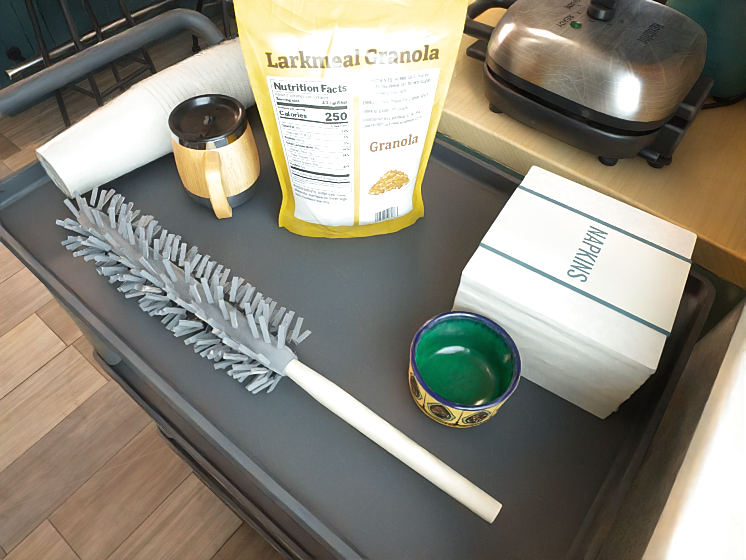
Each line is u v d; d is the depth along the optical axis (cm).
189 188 56.3
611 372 40.9
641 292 42.2
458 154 62.8
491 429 44.7
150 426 131.1
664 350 50.0
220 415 44.6
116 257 47.8
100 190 60.5
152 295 45.8
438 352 46.9
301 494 40.9
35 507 118.0
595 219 47.1
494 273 43.0
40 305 151.6
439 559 38.4
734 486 26.5
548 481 42.2
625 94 51.3
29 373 138.4
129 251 49.6
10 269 159.2
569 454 43.6
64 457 125.3
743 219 55.0
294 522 71.7
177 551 114.0
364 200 50.6
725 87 66.0
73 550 113.1
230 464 76.2
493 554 38.7
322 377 43.0
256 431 43.9
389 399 46.1
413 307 52.1
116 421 131.5
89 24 210.5
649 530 40.7
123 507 119.1
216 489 104.5
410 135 47.0
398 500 40.9
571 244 45.1
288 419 44.7
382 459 42.9
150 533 116.0
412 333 50.3
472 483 41.9
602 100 52.4
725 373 31.6
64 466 124.0
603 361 40.4
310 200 51.1
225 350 43.0
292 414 44.9
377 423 40.4
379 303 52.2
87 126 55.2
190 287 44.3
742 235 53.6
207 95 54.9
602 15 55.9
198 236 56.7
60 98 187.4
